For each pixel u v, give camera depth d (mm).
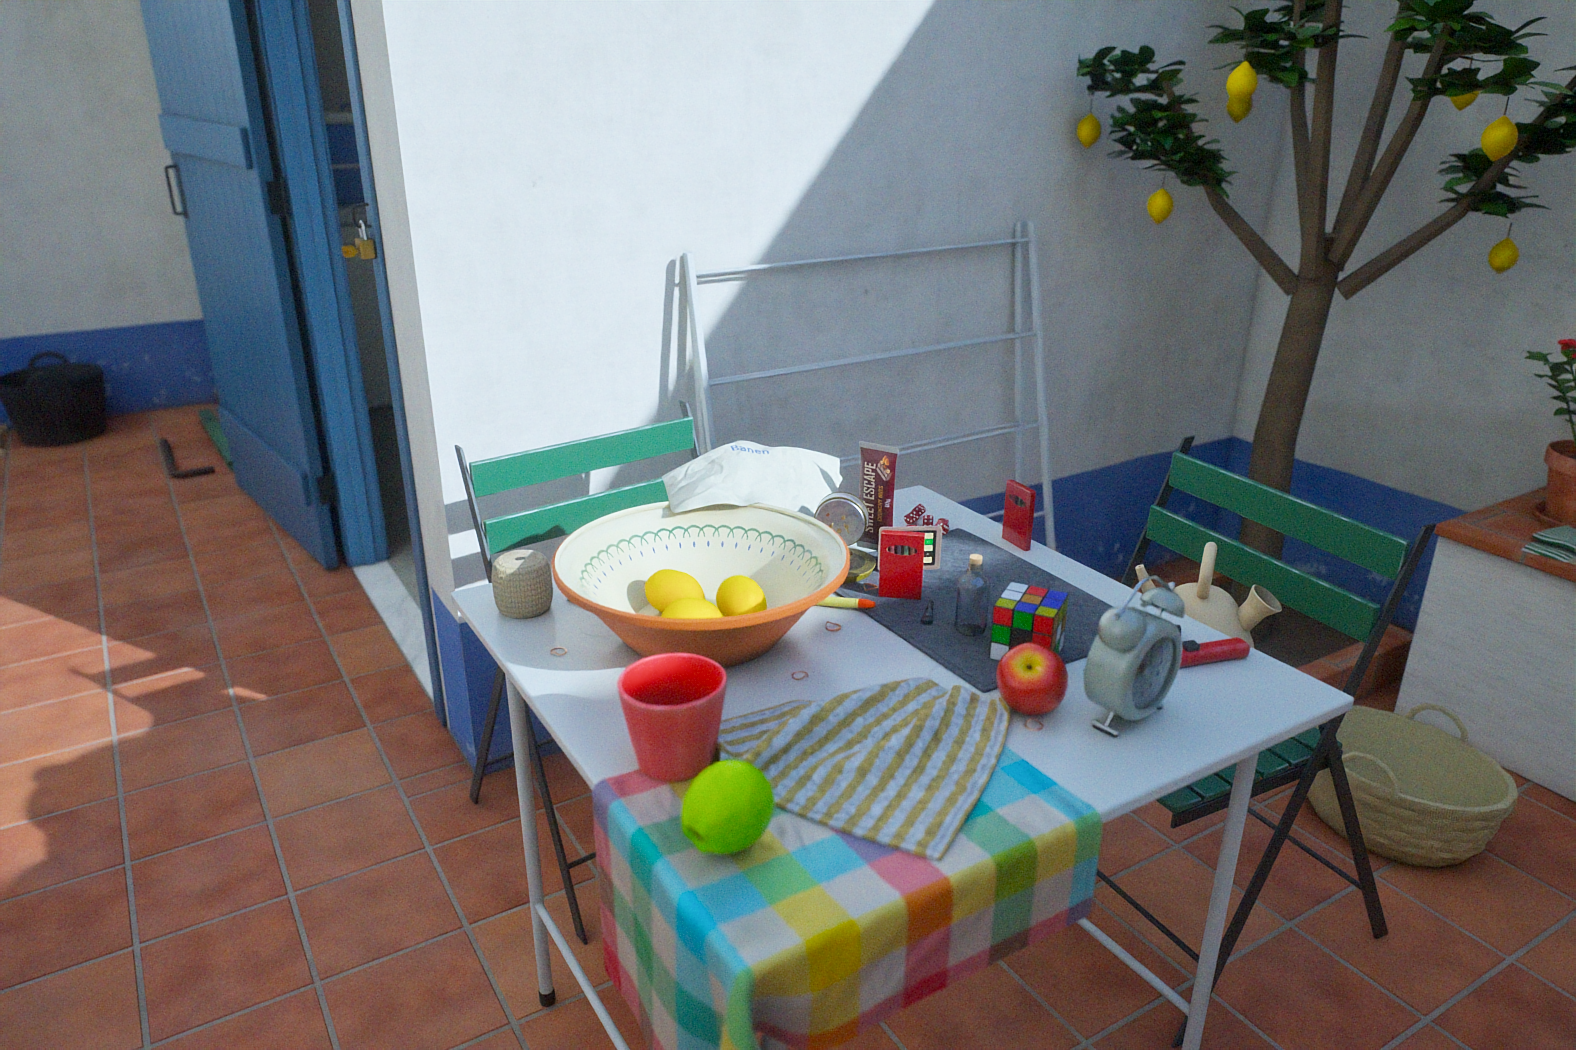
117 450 4246
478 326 2011
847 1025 956
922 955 985
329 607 3041
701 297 2227
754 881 976
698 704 1066
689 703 1063
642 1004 1103
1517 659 2300
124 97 4314
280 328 2994
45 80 4170
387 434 4434
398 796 2265
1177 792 1544
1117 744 1175
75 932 1911
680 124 2083
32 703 2585
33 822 2184
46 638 2873
